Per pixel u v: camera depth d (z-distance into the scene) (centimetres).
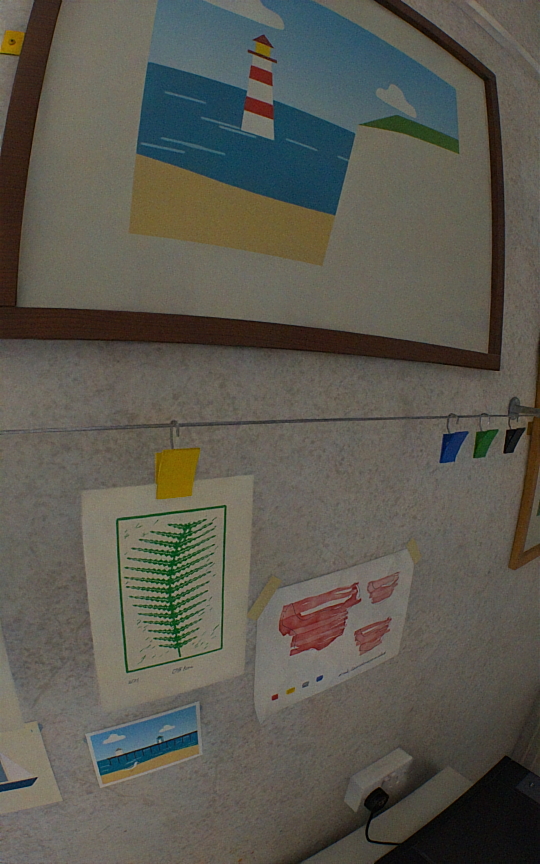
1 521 36.8
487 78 59.8
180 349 43.3
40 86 29.3
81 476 40.3
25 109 29.2
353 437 57.3
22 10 27.6
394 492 63.6
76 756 44.0
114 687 35.6
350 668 66.1
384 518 63.4
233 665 42.2
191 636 39.0
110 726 45.9
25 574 38.7
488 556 83.9
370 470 60.1
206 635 39.8
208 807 56.7
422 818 79.8
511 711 120.5
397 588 68.3
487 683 100.6
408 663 75.6
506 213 69.6
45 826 42.8
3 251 31.3
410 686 78.2
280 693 59.0
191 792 54.3
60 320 34.9
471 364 65.4
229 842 61.1
